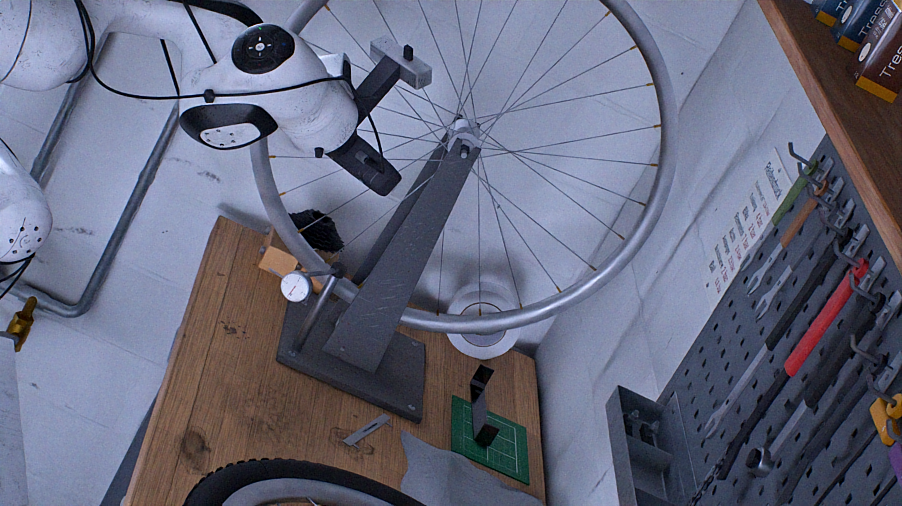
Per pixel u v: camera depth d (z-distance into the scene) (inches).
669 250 114.05
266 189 111.55
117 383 134.26
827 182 89.04
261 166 110.97
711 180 112.15
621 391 98.11
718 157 112.89
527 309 114.72
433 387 117.84
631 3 122.76
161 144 125.20
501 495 108.35
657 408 98.48
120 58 124.62
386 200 128.47
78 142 126.97
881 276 80.02
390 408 112.04
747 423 83.97
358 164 89.05
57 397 134.75
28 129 126.67
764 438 84.15
